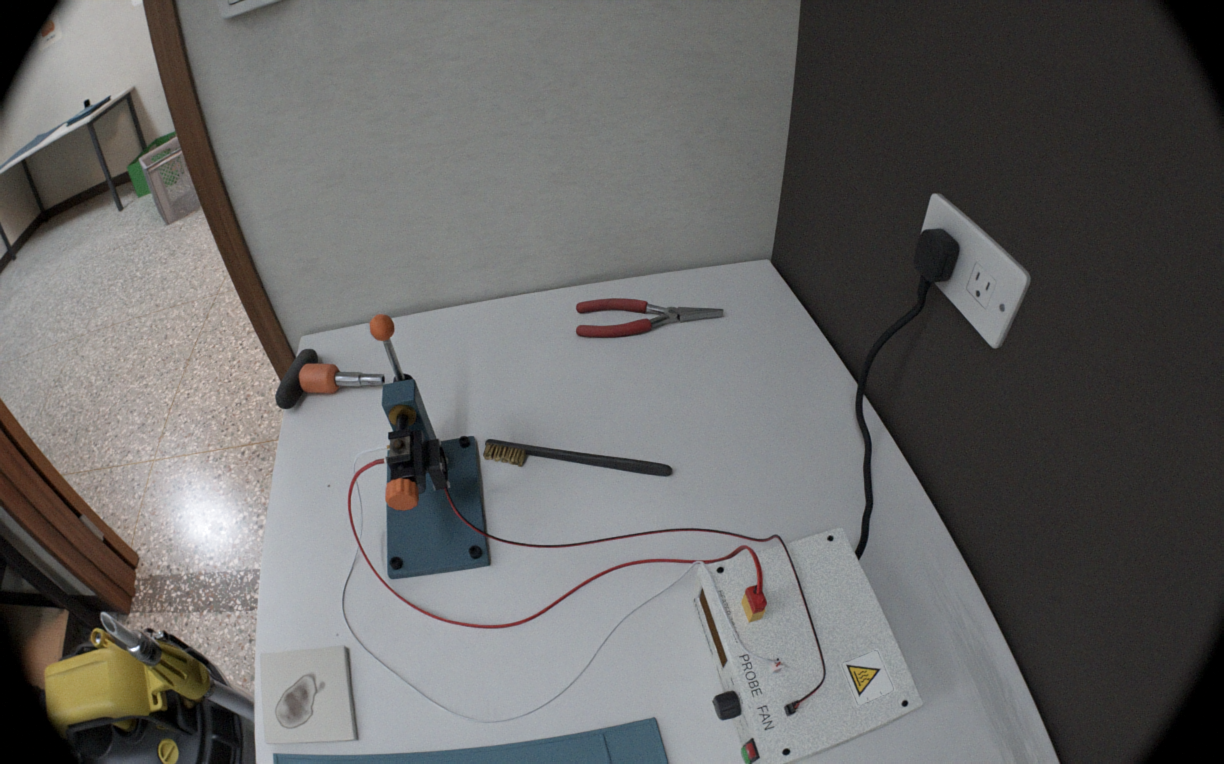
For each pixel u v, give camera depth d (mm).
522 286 712
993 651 364
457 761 331
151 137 3264
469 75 519
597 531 475
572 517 485
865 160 504
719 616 355
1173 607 209
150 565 1183
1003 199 342
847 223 564
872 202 511
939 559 433
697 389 587
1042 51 259
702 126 614
